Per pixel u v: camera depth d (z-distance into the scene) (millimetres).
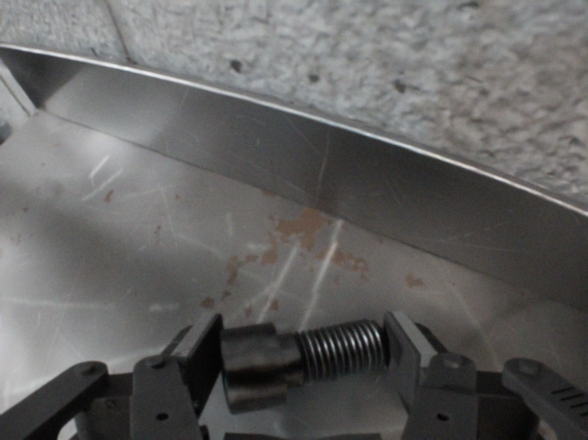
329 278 147
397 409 118
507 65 86
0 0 155
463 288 142
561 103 86
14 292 145
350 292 144
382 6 89
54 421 59
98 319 139
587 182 102
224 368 99
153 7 123
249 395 99
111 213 168
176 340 109
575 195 109
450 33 87
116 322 138
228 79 142
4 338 133
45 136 202
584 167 98
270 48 119
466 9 79
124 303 143
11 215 169
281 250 155
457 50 90
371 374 126
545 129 96
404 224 143
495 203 109
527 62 82
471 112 105
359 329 117
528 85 87
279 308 141
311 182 148
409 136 125
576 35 70
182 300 143
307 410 120
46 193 177
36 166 188
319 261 152
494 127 105
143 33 138
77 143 197
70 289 146
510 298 139
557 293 131
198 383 95
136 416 55
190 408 58
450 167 105
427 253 152
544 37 75
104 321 138
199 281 148
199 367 96
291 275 148
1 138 411
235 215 165
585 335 127
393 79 108
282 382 100
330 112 133
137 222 165
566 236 104
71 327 137
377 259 151
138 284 147
